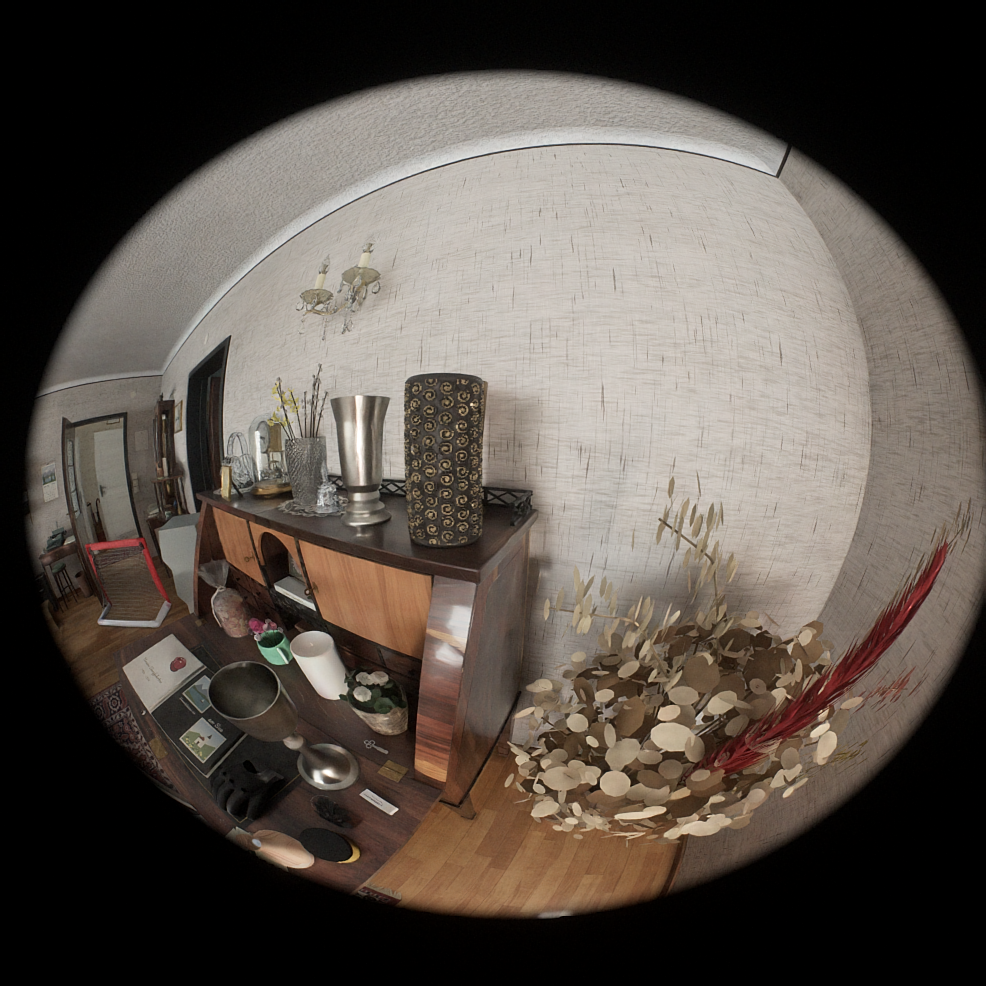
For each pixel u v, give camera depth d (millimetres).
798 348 355
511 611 526
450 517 375
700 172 225
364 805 195
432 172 426
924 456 151
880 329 180
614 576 594
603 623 629
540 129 230
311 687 470
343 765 269
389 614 450
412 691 515
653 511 540
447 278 536
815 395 369
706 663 217
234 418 928
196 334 1060
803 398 382
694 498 509
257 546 573
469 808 409
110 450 1463
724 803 95
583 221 409
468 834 389
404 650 469
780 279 310
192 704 234
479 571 330
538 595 660
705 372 445
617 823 407
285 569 671
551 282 481
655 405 492
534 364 539
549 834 393
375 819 167
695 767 146
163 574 1596
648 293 432
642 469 529
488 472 622
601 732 231
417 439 355
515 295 509
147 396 1474
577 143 276
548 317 505
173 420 1393
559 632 669
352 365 665
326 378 702
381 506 490
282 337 735
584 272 455
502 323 534
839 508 394
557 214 417
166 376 1496
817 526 424
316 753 248
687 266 384
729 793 111
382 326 613
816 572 437
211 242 374
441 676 335
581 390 527
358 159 285
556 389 540
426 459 355
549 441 569
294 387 753
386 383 646
